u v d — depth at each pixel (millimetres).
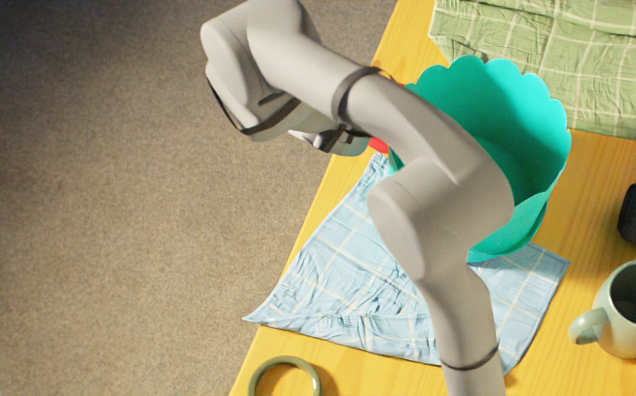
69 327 1917
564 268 1136
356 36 2221
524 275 1131
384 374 1075
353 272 1118
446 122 641
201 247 1998
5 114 2088
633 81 1243
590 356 1098
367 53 2205
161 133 2094
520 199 1164
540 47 1255
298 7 761
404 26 1256
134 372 1889
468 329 721
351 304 1103
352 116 660
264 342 1081
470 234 638
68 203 2018
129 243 1992
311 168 2084
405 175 634
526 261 1138
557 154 1096
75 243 1985
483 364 756
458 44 1238
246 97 771
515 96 1127
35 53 2150
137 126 2097
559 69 1244
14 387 1866
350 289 1110
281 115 825
